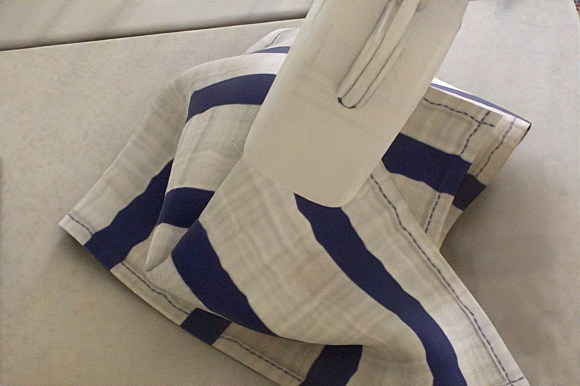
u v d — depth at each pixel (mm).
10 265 610
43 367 580
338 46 419
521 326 580
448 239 607
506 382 562
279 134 443
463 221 612
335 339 553
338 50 420
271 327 554
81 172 639
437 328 560
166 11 696
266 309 554
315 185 452
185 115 623
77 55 681
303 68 426
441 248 605
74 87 669
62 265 609
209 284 551
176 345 583
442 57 420
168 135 630
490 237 606
